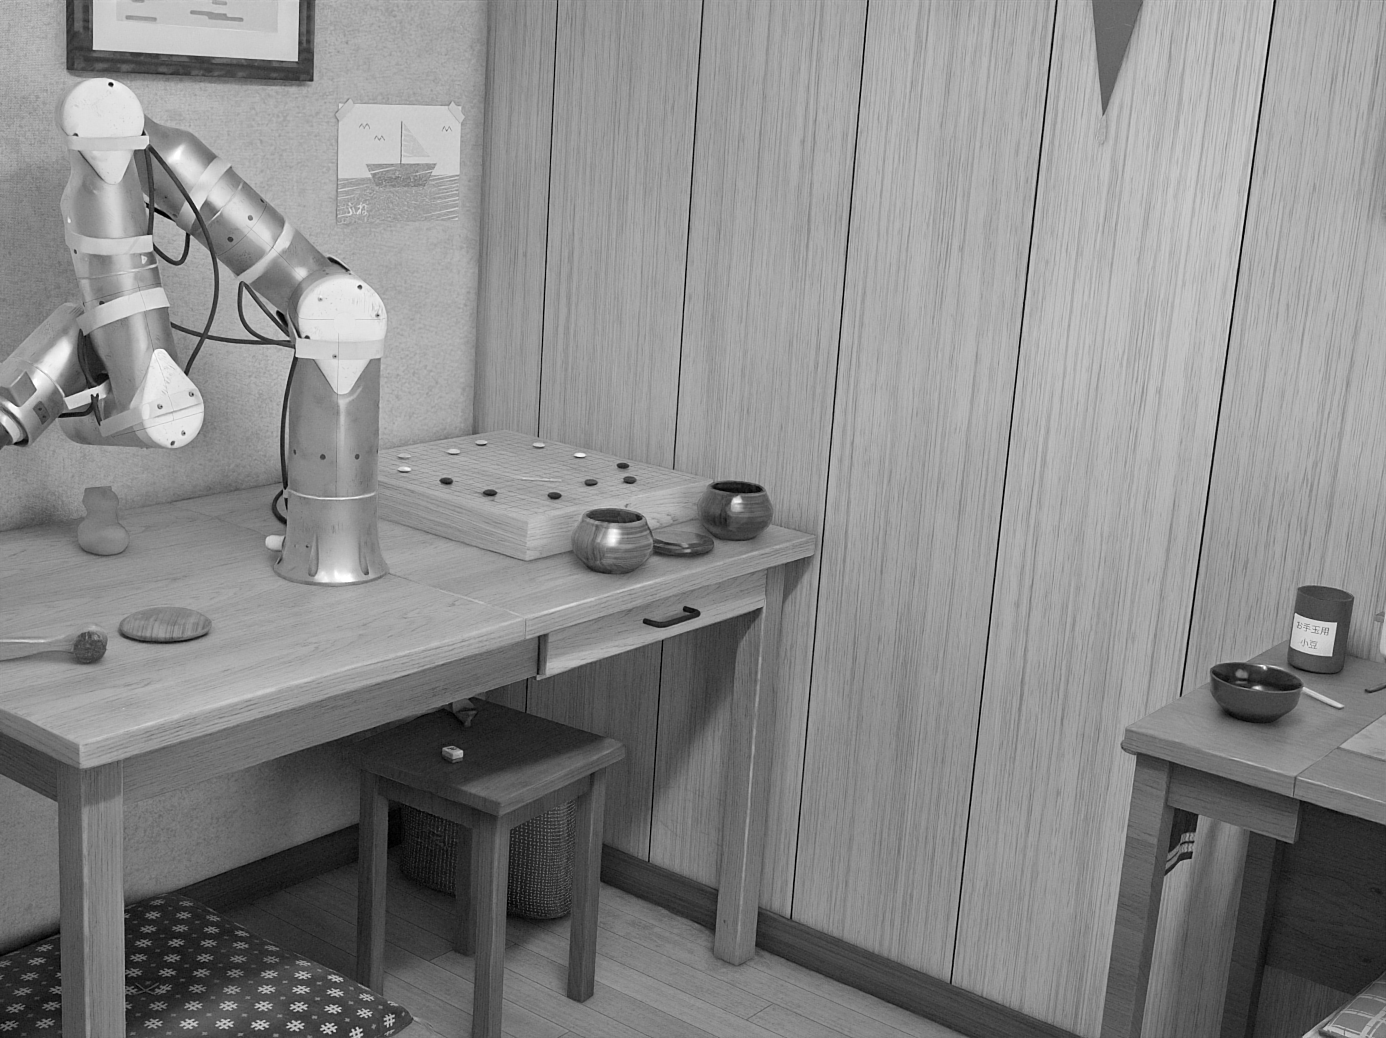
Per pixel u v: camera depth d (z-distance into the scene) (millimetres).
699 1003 3039
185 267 2917
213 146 2913
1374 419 2450
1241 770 2084
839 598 3032
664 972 3133
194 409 2480
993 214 2752
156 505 2933
